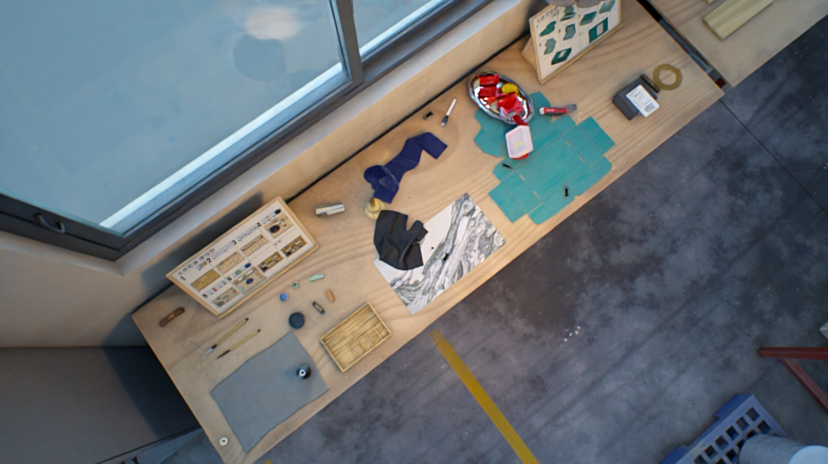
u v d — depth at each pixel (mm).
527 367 2879
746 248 3034
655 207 3080
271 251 2084
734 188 3110
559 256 3012
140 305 2178
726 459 2658
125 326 2261
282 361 2099
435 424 2811
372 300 2157
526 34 2486
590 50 2409
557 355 2895
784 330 2937
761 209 3085
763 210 3084
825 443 2812
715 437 2680
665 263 3010
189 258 1903
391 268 2184
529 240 2217
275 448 2777
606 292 2971
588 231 3045
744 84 3255
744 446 2658
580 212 3069
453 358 2885
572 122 2330
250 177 1952
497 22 2146
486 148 2299
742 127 3193
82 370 2025
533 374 2872
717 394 2860
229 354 2105
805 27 2446
